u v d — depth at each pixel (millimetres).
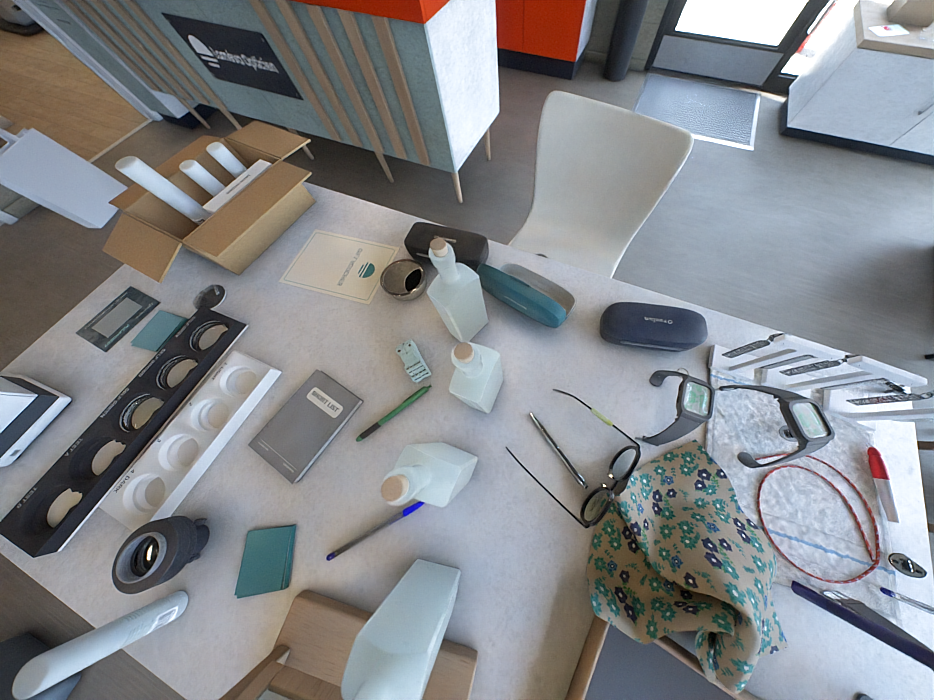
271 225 475
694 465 323
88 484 328
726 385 369
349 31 910
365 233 493
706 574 246
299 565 308
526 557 306
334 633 271
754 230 1427
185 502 335
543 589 295
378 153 1456
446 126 1104
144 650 284
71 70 2232
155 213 439
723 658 235
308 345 411
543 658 274
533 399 372
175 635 288
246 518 327
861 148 1625
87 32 1420
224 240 383
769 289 1291
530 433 356
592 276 446
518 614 287
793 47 1685
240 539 319
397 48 914
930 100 1348
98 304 449
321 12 900
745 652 220
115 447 359
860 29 1318
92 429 352
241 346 414
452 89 1055
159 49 1319
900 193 1499
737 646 225
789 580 289
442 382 385
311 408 365
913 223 1418
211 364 397
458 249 418
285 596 298
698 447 333
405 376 389
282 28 1005
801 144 1671
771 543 301
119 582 268
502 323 417
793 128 1662
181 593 297
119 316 435
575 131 630
